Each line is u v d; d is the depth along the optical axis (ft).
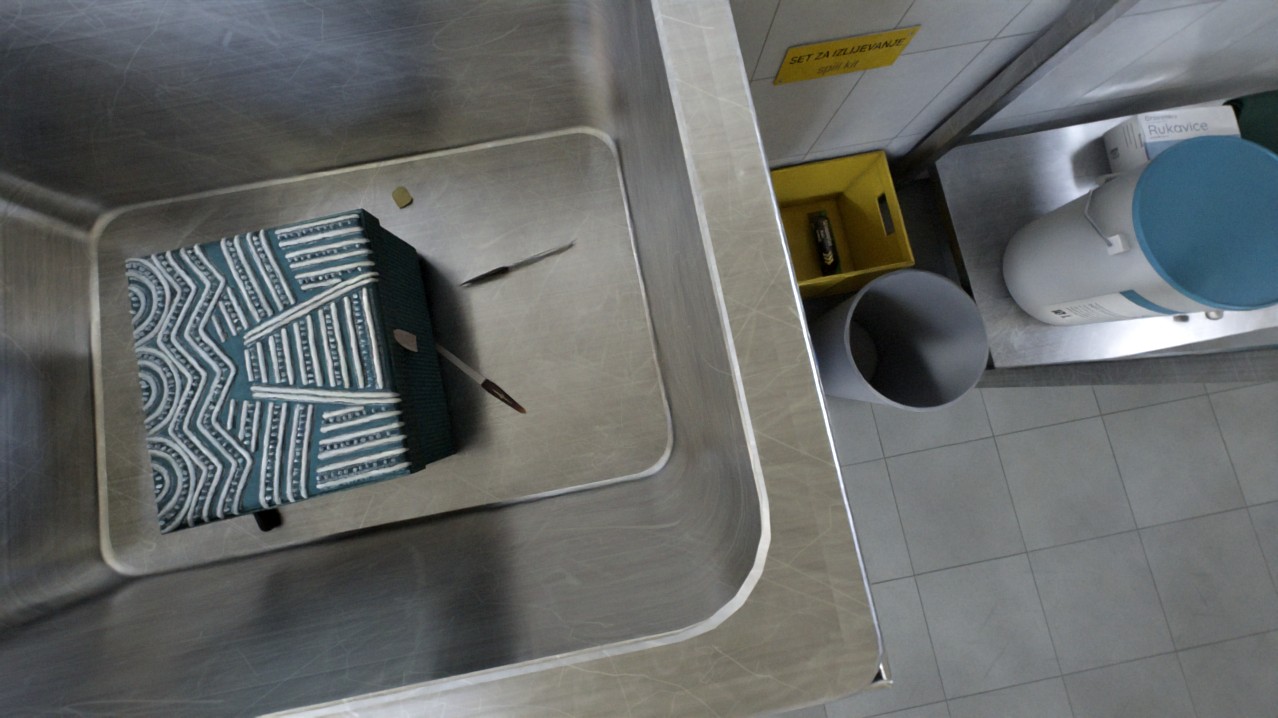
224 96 1.240
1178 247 2.070
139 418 1.512
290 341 1.171
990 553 3.402
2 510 1.256
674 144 0.716
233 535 1.466
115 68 1.104
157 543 1.462
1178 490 3.467
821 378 3.158
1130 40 2.353
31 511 1.312
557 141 1.645
